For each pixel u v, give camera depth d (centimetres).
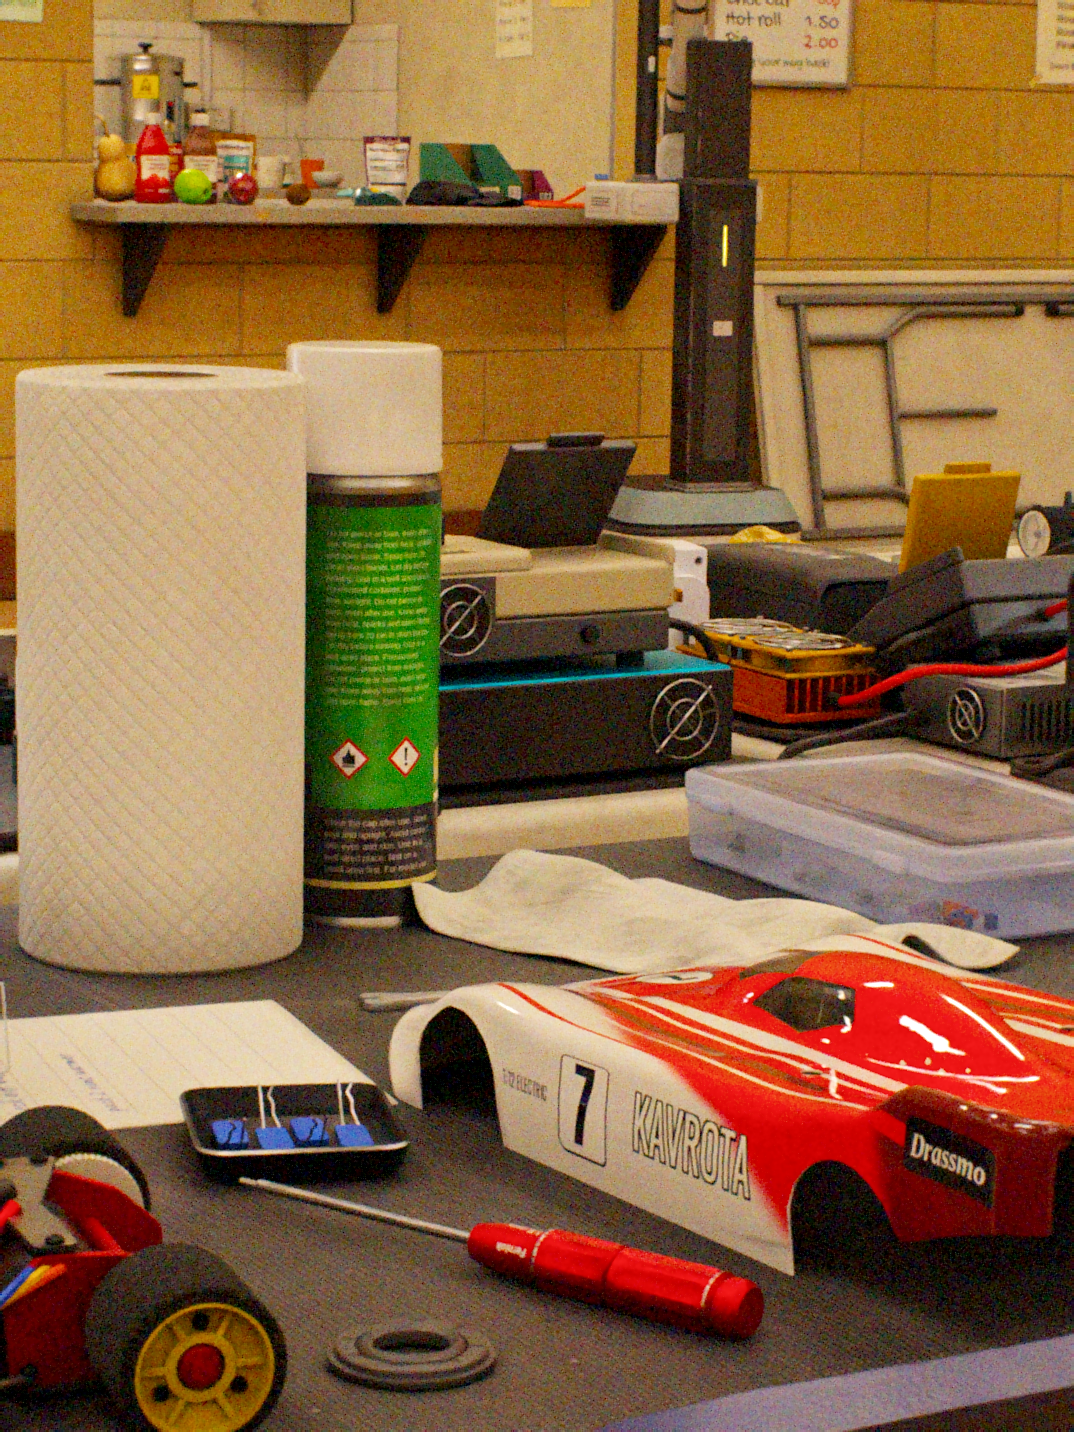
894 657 190.5
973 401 919.8
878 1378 78.3
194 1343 84.3
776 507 805.4
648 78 790.9
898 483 903.2
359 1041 123.6
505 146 1012.5
